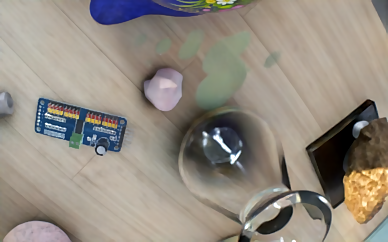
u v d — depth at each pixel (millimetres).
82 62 173
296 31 191
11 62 163
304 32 192
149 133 195
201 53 184
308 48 196
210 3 101
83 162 193
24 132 179
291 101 207
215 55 186
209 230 231
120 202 208
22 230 166
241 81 195
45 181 192
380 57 210
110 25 169
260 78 197
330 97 212
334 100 214
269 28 187
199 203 220
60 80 173
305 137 219
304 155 225
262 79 197
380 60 211
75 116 177
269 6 182
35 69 168
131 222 215
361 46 204
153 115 192
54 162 189
